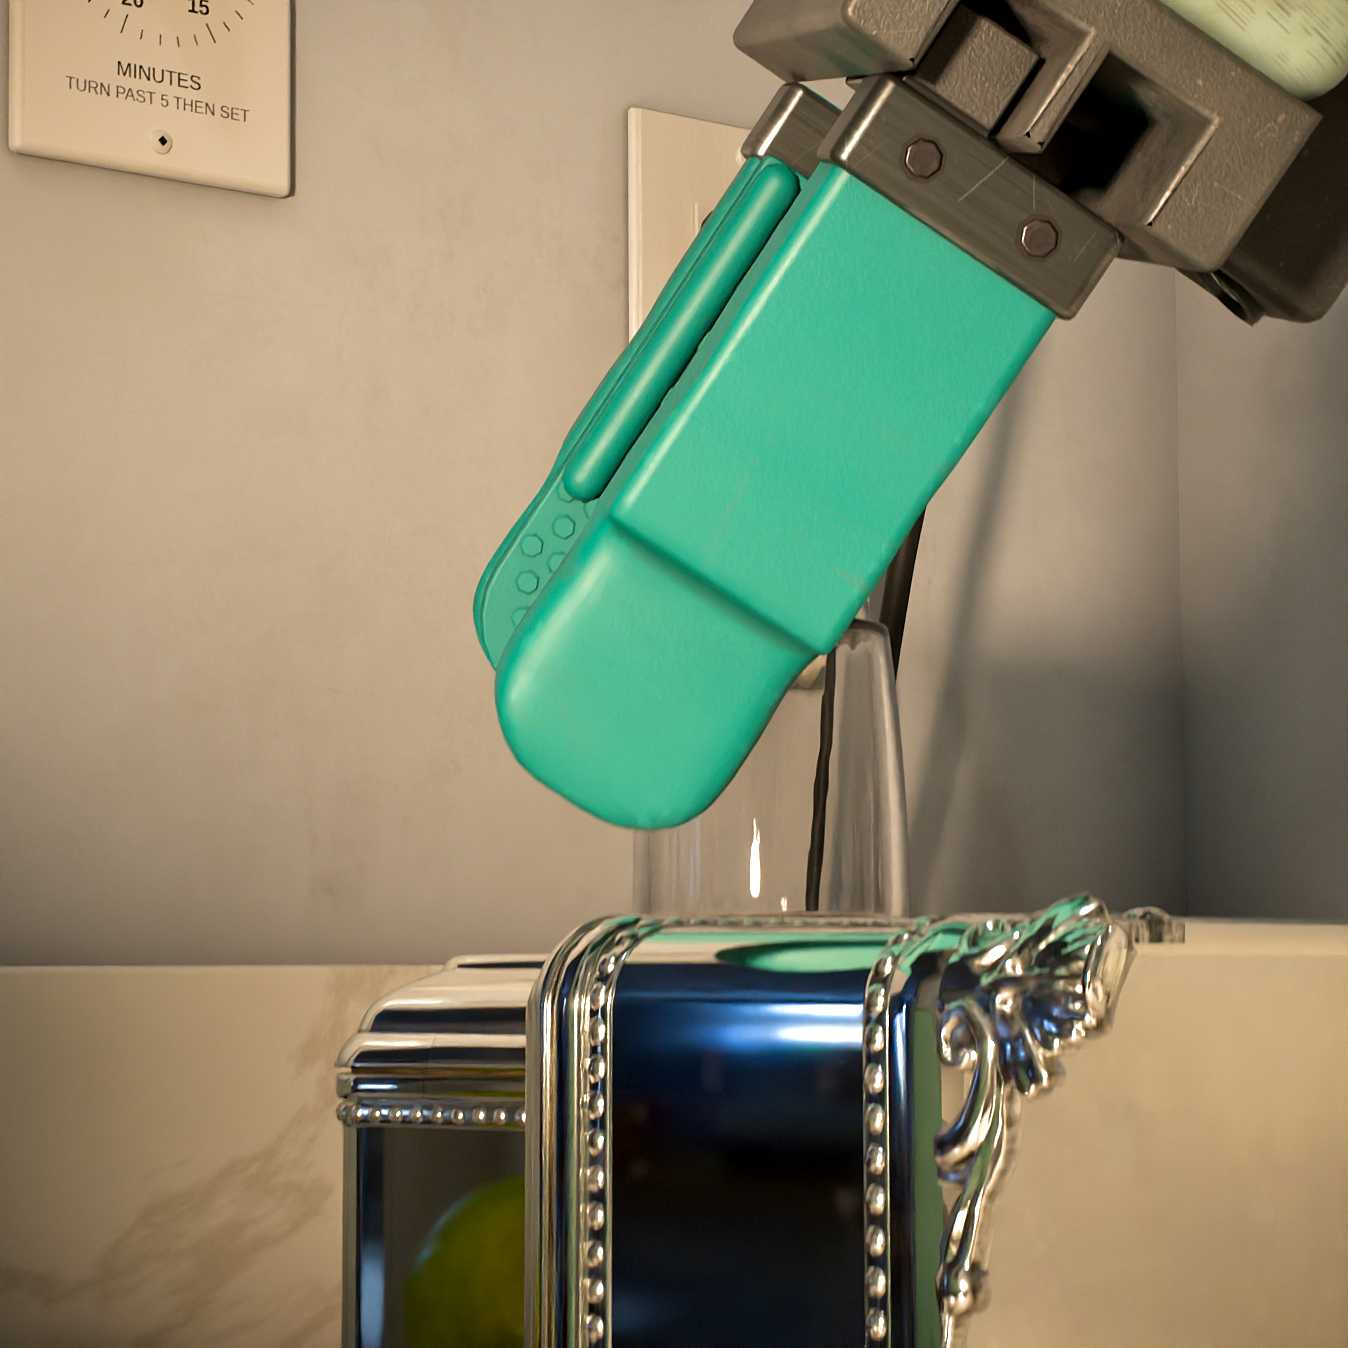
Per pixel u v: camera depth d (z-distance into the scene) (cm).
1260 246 36.5
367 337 75.8
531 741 34.7
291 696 73.8
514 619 40.6
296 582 74.1
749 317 33.8
